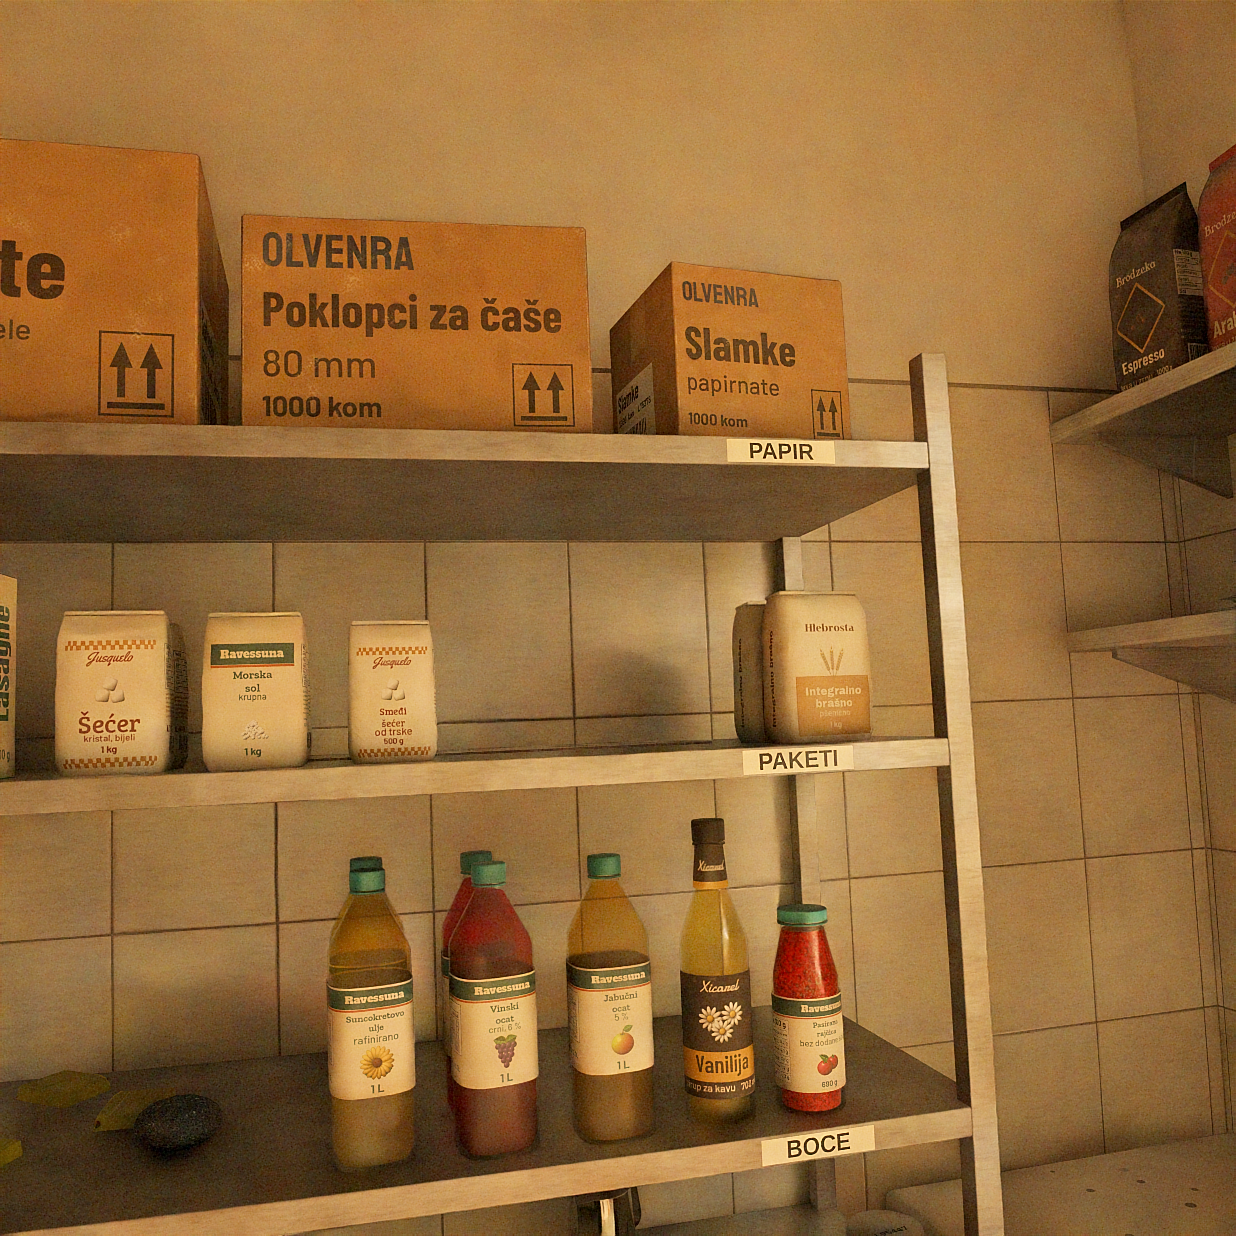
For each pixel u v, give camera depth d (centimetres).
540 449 104.1
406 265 108.5
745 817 153.0
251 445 97.9
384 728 101.5
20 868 130.9
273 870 137.7
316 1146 104.0
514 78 156.5
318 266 107.0
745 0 166.8
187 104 145.2
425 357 107.8
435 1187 94.9
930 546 113.7
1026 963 160.8
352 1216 93.1
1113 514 172.5
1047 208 175.8
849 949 154.6
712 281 116.1
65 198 101.7
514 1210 140.2
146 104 143.9
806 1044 107.4
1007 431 169.5
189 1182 96.3
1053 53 179.4
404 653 102.8
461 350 108.6
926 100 172.5
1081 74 180.3
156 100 144.3
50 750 133.1
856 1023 138.6
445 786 98.8
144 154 104.0
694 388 113.9
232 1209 90.9
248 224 106.0
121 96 143.2
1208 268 141.9
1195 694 172.0
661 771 103.6
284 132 147.9
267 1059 132.8
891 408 165.2
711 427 114.1
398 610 144.8
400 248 108.6
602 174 158.1
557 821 146.8
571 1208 129.6
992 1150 107.2
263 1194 93.3
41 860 131.6
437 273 109.0
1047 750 165.4
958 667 111.9
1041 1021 160.4
